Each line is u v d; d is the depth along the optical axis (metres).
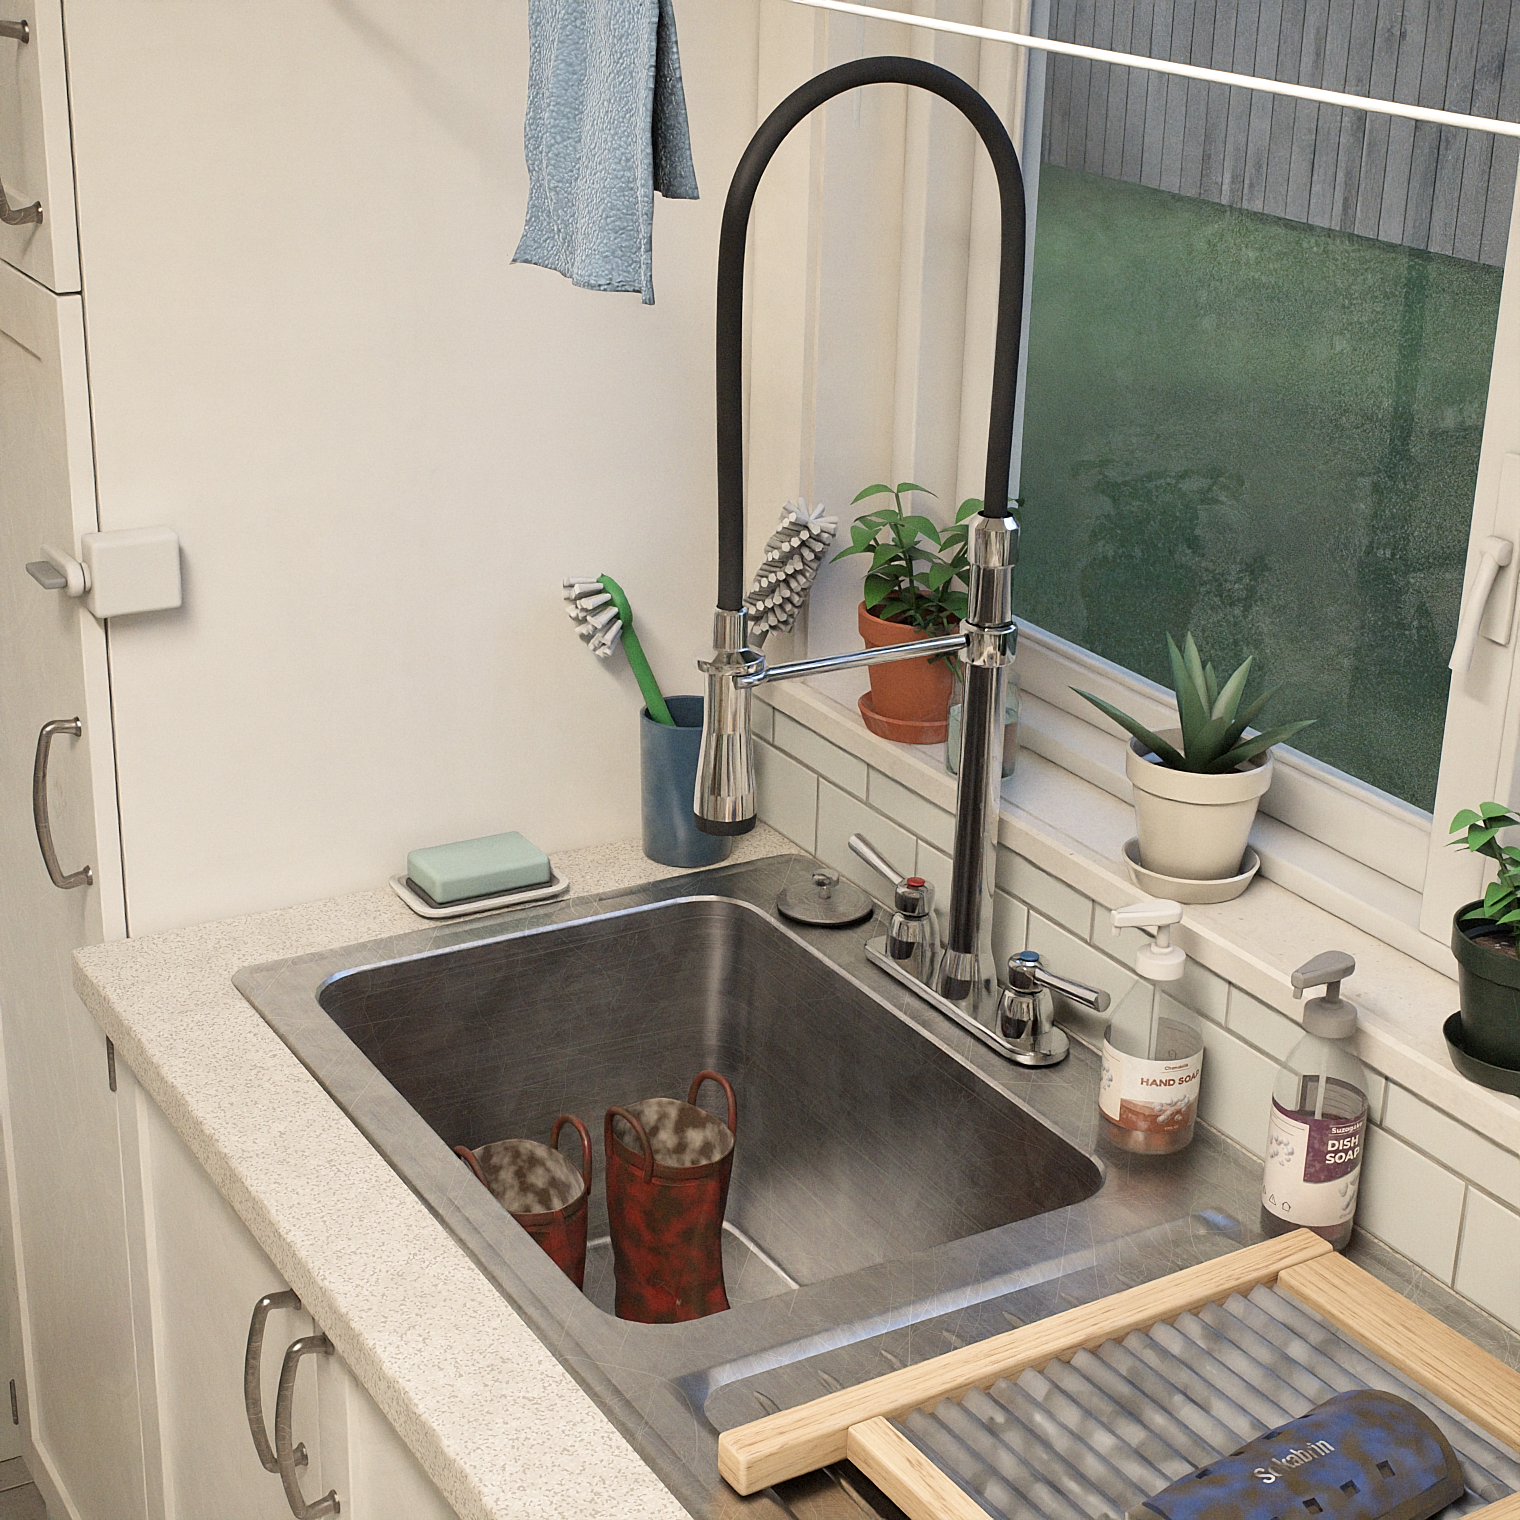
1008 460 1.817
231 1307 1.930
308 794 2.103
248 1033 1.910
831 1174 2.080
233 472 1.979
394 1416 1.515
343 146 1.939
